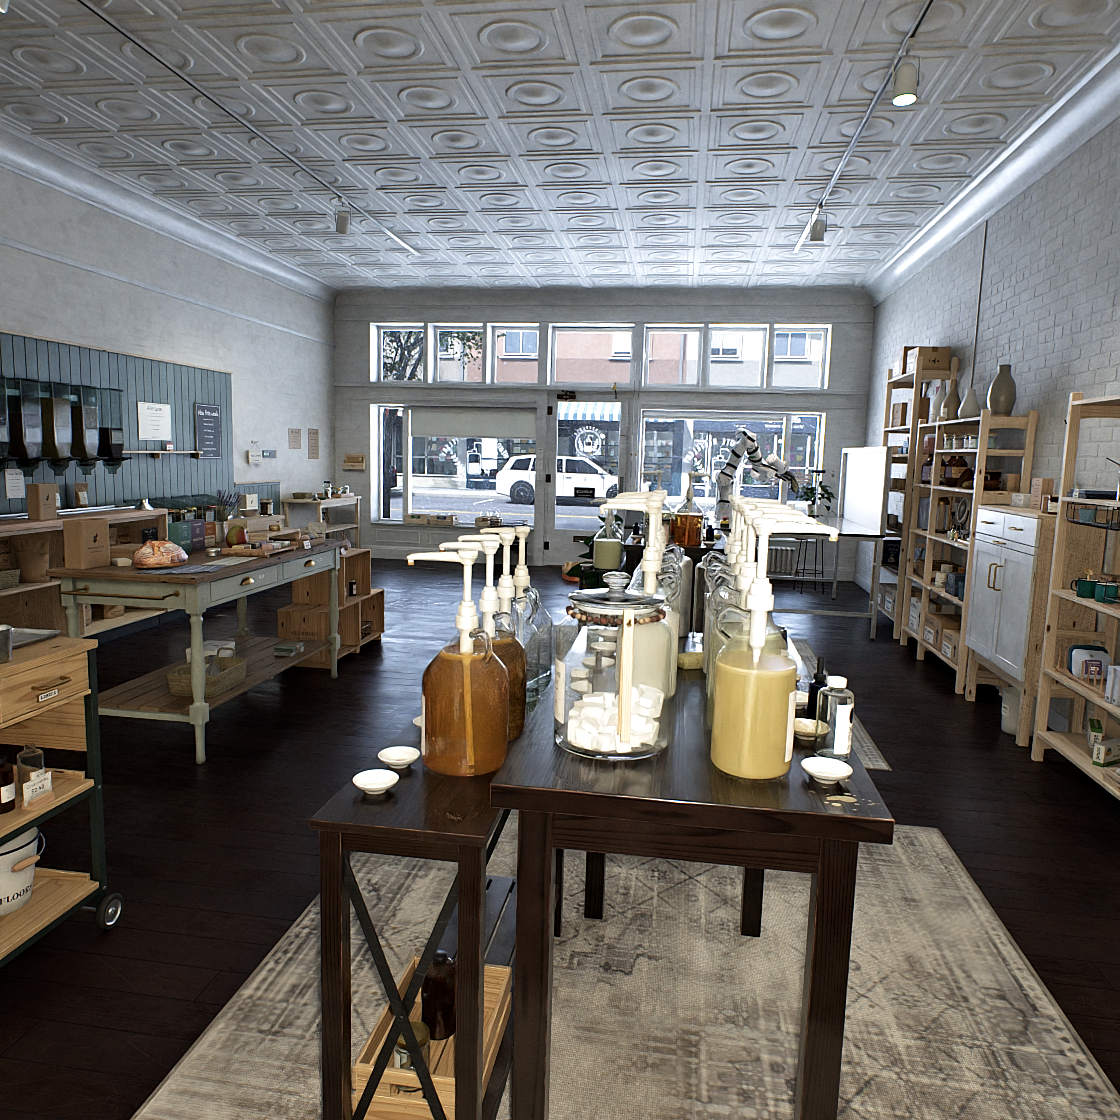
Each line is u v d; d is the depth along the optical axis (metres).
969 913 2.557
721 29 3.647
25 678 2.034
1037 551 3.977
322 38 3.810
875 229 6.725
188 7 3.587
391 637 6.079
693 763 1.371
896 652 6.047
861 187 5.703
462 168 5.529
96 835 2.320
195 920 2.413
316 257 8.280
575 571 6.097
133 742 3.822
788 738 1.290
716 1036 1.984
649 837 1.276
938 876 2.781
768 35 3.684
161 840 2.891
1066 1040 2.003
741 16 3.536
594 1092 1.800
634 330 9.586
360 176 5.751
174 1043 1.918
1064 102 4.219
